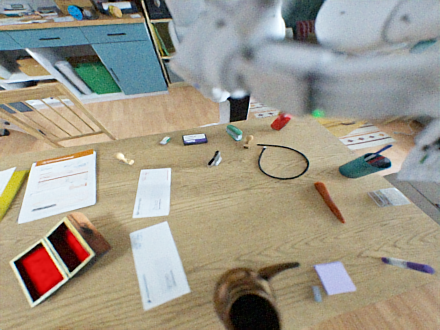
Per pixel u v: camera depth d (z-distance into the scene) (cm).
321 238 40.1
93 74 168.7
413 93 9.0
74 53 177.6
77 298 33.1
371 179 50.4
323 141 60.6
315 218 43.1
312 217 43.2
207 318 31.3
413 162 25.5
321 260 37.2
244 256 37.7
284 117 54.0
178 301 32.9
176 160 55.0
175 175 51.4
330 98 11.5
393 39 22.7
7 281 34.9
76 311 31.9
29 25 118.8
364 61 8.2
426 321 80.3
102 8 132.0
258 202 45.8
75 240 38.3
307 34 186.8
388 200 44.1
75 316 31.5
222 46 14.3
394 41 23.0
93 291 33.8
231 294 27.2
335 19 27.7
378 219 42.9
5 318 31.3
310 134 62.9
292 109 15.2
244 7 8.5
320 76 9.8
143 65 165.1
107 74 172.1
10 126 135.5
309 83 10.9
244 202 45.8
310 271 35.9
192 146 59.0
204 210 44.4
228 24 15.7
